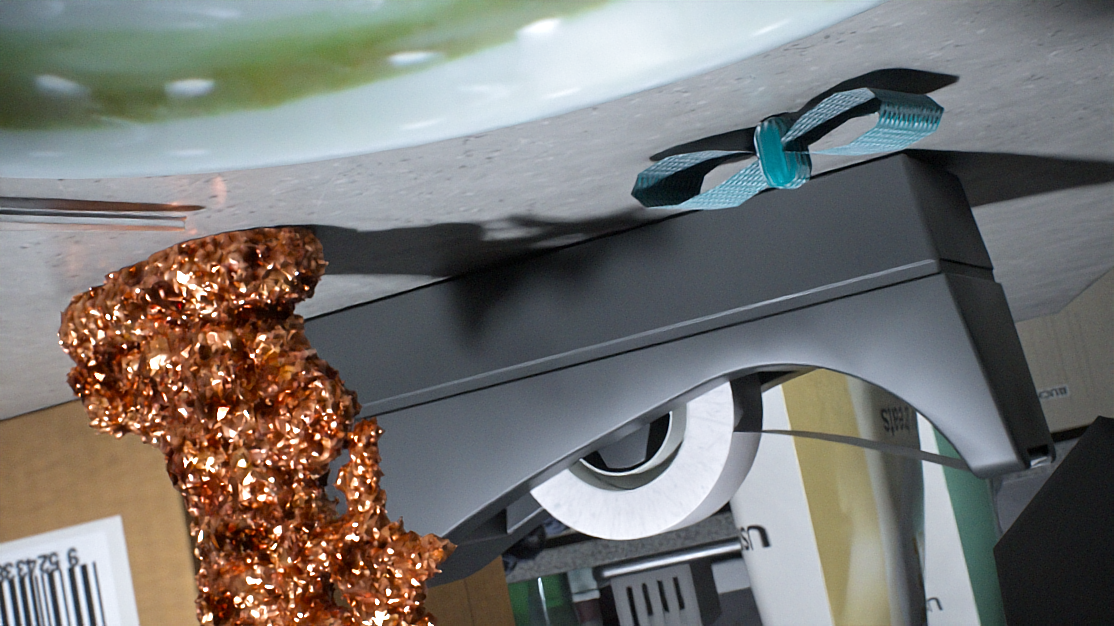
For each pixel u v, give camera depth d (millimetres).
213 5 143
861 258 339
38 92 138
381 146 156
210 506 293
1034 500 84
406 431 379
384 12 150
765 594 460
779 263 346
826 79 268
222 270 284
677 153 300
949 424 336
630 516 377
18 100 136
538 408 367
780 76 260
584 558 2102
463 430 374
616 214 346
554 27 152
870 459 455
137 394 320
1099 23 269
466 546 400
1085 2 254
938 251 334
